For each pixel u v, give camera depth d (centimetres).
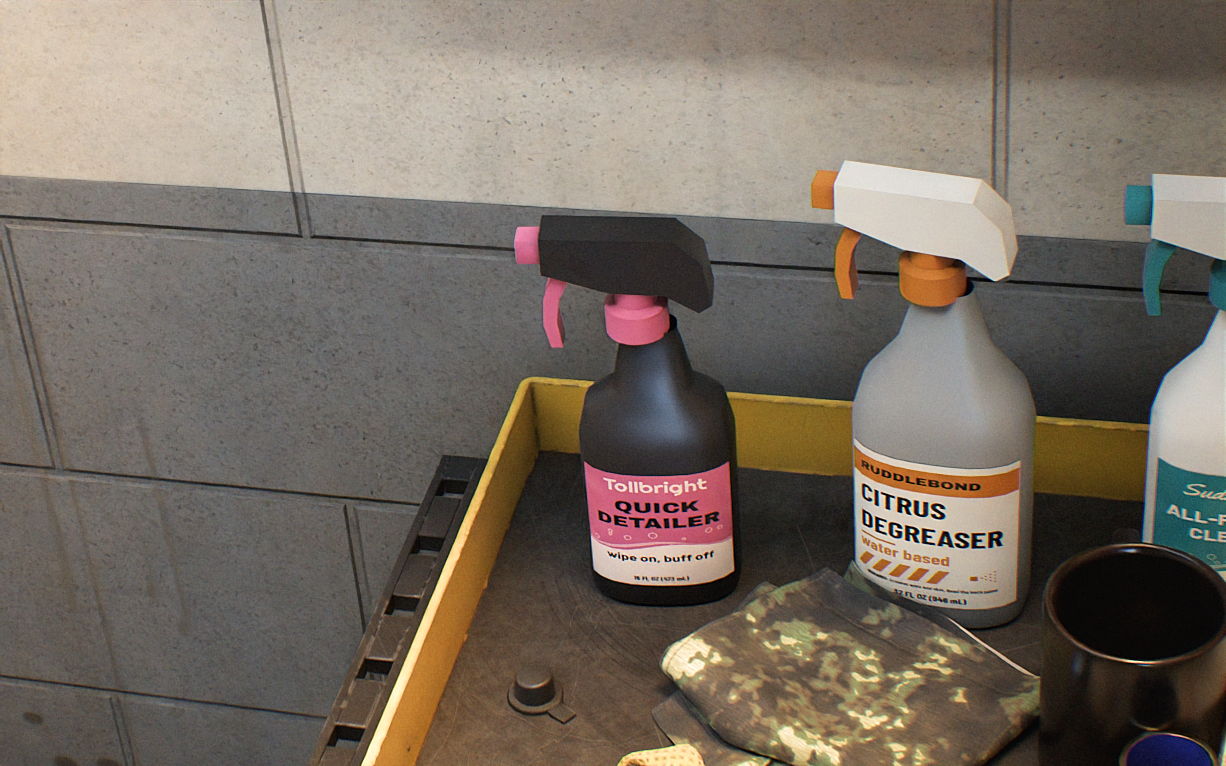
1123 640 129.4
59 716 189.8
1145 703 120.7
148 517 175.2
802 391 152.5
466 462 151.5
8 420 174.0
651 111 144.9
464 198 152.2
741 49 140.9
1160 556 125.8
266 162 155.2
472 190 151.7
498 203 151.7
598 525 141.4
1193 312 141.2
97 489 175.2
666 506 138.9
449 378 160.2
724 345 152.3
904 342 131.5
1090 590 127.4
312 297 159.9
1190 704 121.1
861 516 137.5
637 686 138.4
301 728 182.5
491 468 147.5
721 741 133.8
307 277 159.1
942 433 131.4
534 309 155.1
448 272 155.6
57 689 188.2
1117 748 122.8
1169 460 130.0
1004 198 141.0
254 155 155.2
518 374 158.3
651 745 134.6
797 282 148.2
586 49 143.9
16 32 155.4
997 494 132.7
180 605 179.1
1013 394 130.9
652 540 140.4
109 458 173.1
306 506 170.1
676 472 137.6
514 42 145.1
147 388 168.5
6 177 162.0
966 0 135.0
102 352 167.9
